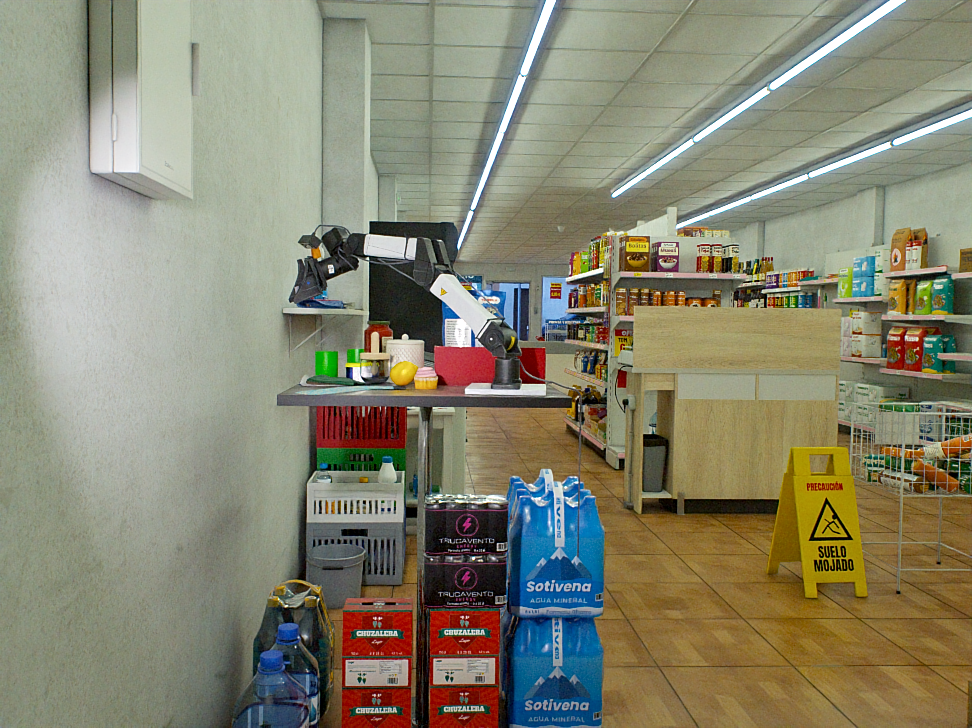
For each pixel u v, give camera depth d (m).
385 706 2.177
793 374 5.114
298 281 2.387
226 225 2.288
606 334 7.330
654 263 6.644
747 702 2.593
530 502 2.358
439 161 8.103
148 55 1.407
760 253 12.463
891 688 2.711
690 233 7.281
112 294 1.471
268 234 2.886
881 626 3.265
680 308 5.058
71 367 1.305
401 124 6.584
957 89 5.408
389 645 2.165
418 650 2.333
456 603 2.175
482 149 7.509
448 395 2.032
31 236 1.170
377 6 4.101
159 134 1.468
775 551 3.884
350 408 3.941
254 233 2.655
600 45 4.630
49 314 1.228
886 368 8.178
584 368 8.065
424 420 2.301
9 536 1.119
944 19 4.179
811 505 3.665
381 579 3.660
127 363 1.548
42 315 1.206
